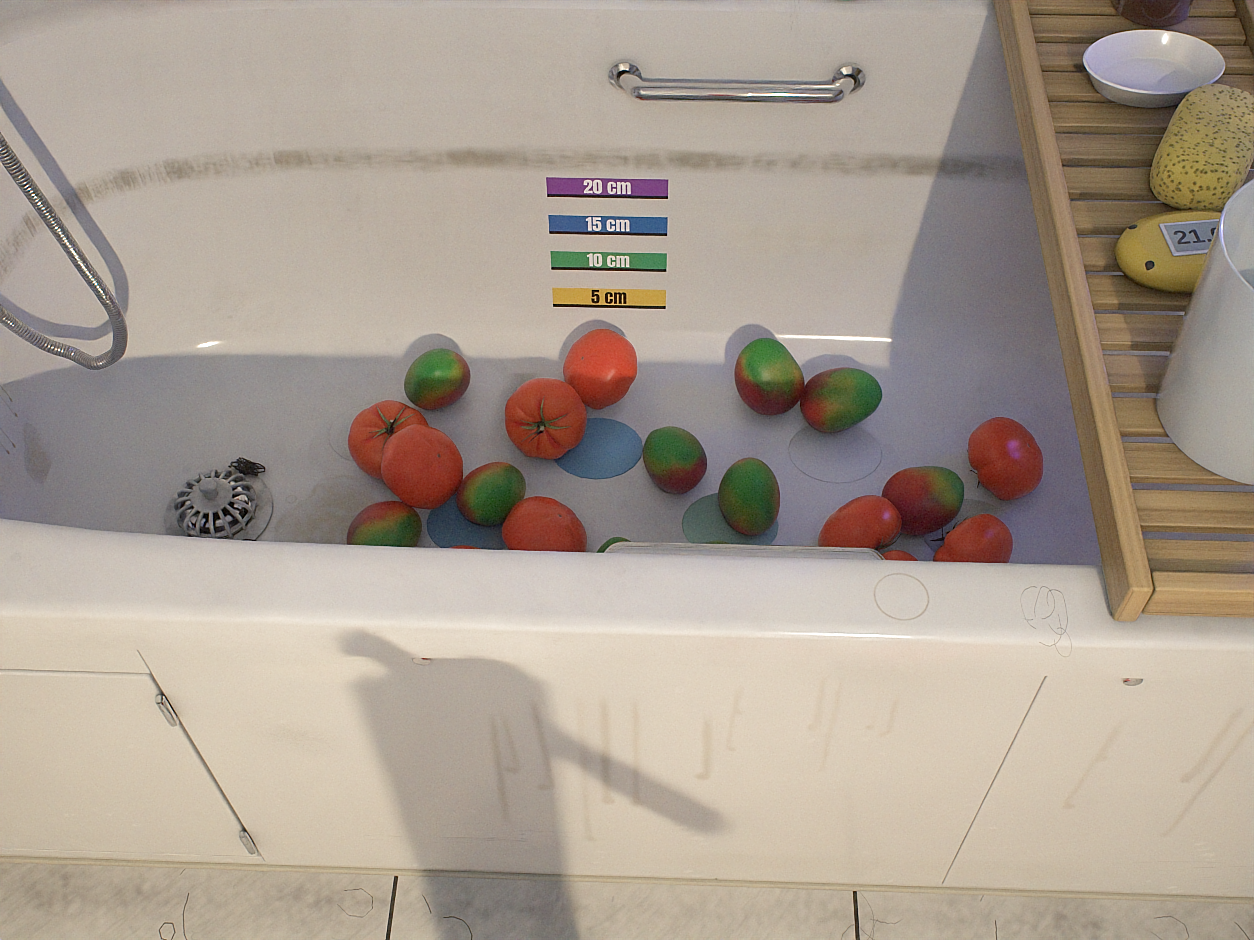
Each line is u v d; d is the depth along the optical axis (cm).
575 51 136.3
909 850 124.8
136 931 136.9
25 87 133.9
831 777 112.7
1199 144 108.7
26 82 133.7
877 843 123.8
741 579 94.6
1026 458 145.0
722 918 137.1
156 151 143.6
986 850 124.1
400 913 137.7
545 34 135.0
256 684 103.2
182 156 144.7
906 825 120.2
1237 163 107.4
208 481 145.8
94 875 140.3
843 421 151.5
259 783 118.1
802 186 147.6
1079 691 99.2
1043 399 156.8
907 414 157.0
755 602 93.5
